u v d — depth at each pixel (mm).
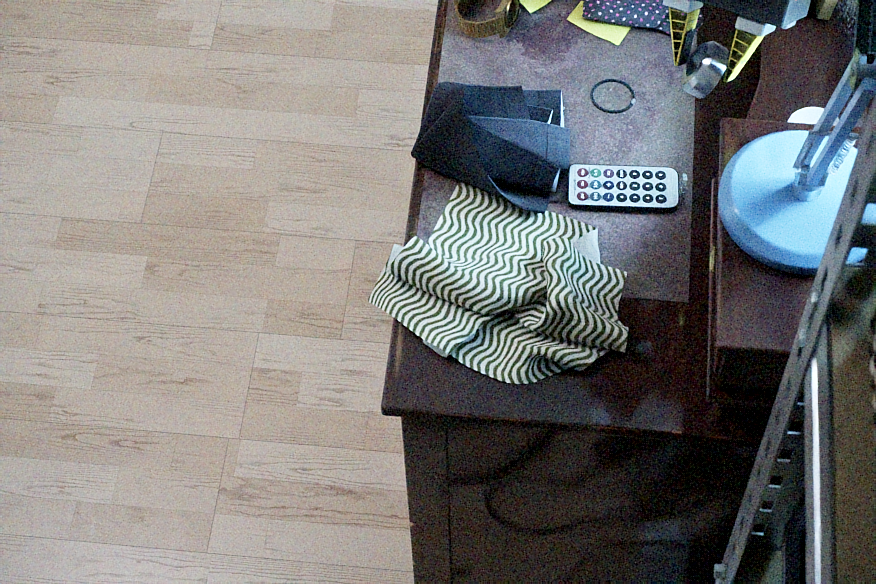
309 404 2431
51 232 2601
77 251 2581
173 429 2413
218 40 2803
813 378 858
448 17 1796
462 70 1757
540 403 1546
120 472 2378
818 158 1368
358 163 2662
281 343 2487
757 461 1039
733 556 1125
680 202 1662
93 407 2435
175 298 2532
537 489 1717
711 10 1797
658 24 1771
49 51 2797
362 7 2837
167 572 2296
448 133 1659
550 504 1745
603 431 1537
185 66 2774
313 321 2506
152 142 2691
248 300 2528
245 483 2365
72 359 2478
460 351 1572
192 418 2422
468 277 1578
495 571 1917
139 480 2371
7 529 2334
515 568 1903
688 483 1668
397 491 2355
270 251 2575
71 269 2563
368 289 2535
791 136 1486
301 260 2565
